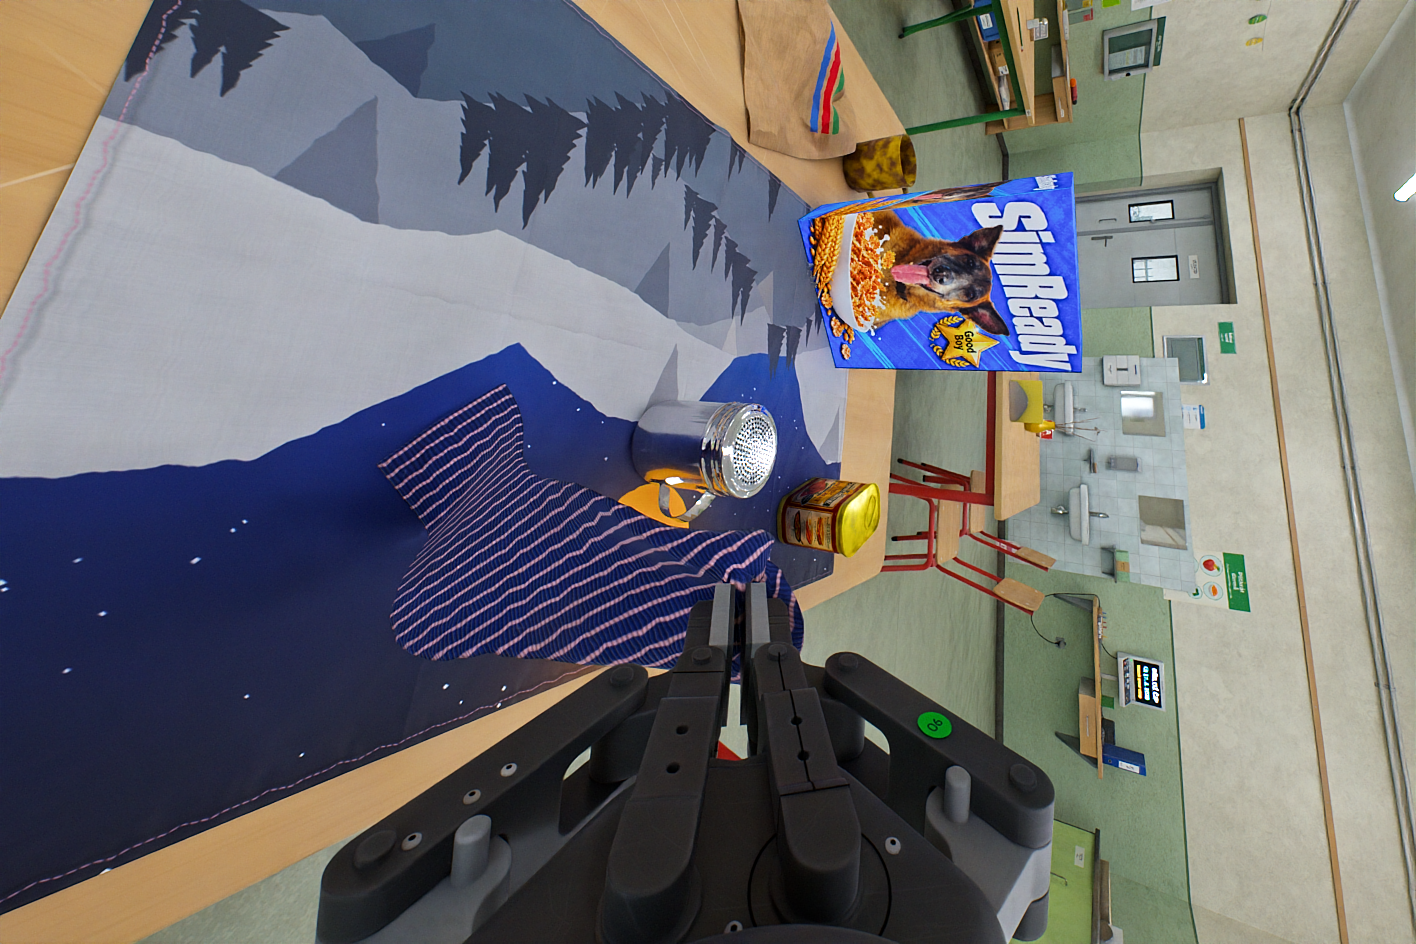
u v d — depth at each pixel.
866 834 0.093
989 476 1.900
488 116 0.319
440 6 0.297
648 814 0.085
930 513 2.012
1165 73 4.677
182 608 0.207
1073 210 0.540
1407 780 3.541
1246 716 3.991
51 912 0.180
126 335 0.198
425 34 0.290
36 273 0.181
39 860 0.178
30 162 0.182
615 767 0.119
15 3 0.180
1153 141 5.463
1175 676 4.226
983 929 0.080
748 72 0.556
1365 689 3.772
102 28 0.196
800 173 0.656
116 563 0.194
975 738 0.115
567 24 0.369
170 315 0.207
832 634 2.010
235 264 0.223
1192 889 3.859
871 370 0.835
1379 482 4.038
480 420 0.296
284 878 0.673
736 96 0.543
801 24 0.601
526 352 0.335
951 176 3.926
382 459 0.265
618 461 0.395
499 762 0.101
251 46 0.230
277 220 0.235
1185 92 4.886
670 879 0.075
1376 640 3.781
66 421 0.186
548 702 0.341
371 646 0.260
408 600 0.234
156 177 0.205
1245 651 4.093
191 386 0.211
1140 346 4.987
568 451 0.359
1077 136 5.679
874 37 2.622
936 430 3.344
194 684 0.209
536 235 0.344
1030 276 0.562
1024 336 0.594
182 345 0.210
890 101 2.797
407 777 0.272
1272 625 4.069
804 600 0.629
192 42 0.215
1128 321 5.091
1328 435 4.239
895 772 0.118
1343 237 4.558
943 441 3.479
